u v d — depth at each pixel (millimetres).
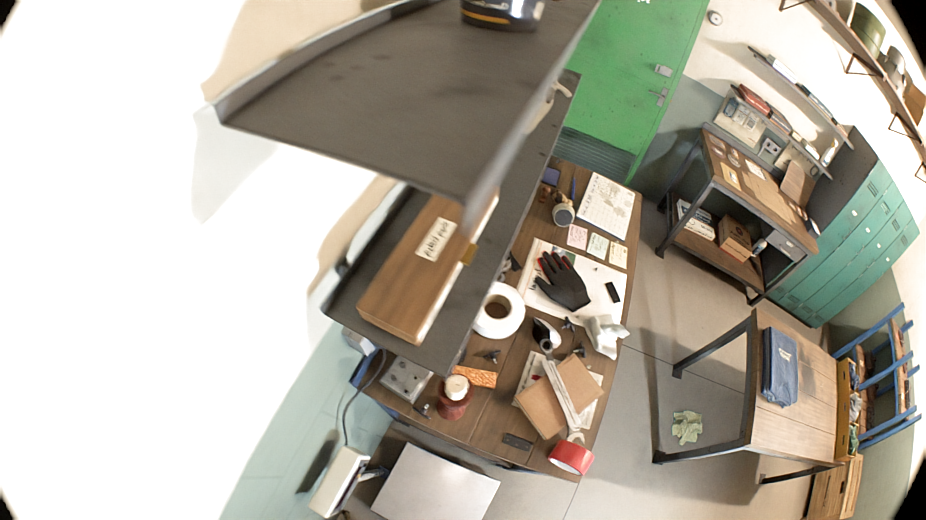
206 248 268
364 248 534
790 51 939
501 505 1347
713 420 1541
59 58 51
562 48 294
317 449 738
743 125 1575
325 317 569
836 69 706
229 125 195
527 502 1354
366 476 1004
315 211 430
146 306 208
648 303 2018
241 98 204
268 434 486
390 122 191
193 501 292
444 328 482
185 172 213
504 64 251
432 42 274
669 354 1814
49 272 97
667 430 1538
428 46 267
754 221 2061
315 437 702
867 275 1064
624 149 2184
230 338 342
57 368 104
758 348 996
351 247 568
